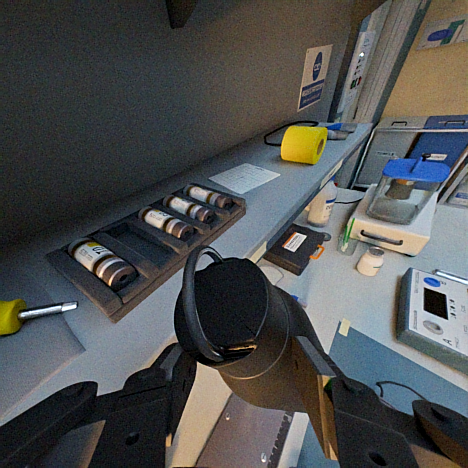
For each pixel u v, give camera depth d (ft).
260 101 1.858
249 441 1.442
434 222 3.084
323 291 2.280
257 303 0.293
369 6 2.655
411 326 1.801
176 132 1.284
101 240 0.721
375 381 1.690
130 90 1.031
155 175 1.262
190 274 0.253
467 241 2.778
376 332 1.953
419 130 7.167
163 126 1.207
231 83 1.520
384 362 1.781
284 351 0.350
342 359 1.794
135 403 0.203
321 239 2.677
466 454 0.180
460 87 7.421
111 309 0.545
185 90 1.250
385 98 7.730
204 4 1.205
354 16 2.745
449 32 6.931
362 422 0.166
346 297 2.219
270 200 1.035
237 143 1.790
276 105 2.087
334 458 0.247
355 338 1.913
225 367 0.283
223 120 1.568
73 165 0.950
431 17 7.130
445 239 2.819
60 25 0.822
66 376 0.497
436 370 1.753
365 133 1.797
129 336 0.547
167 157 1.287
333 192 2.786
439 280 2.128
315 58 2.382
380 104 7.436
